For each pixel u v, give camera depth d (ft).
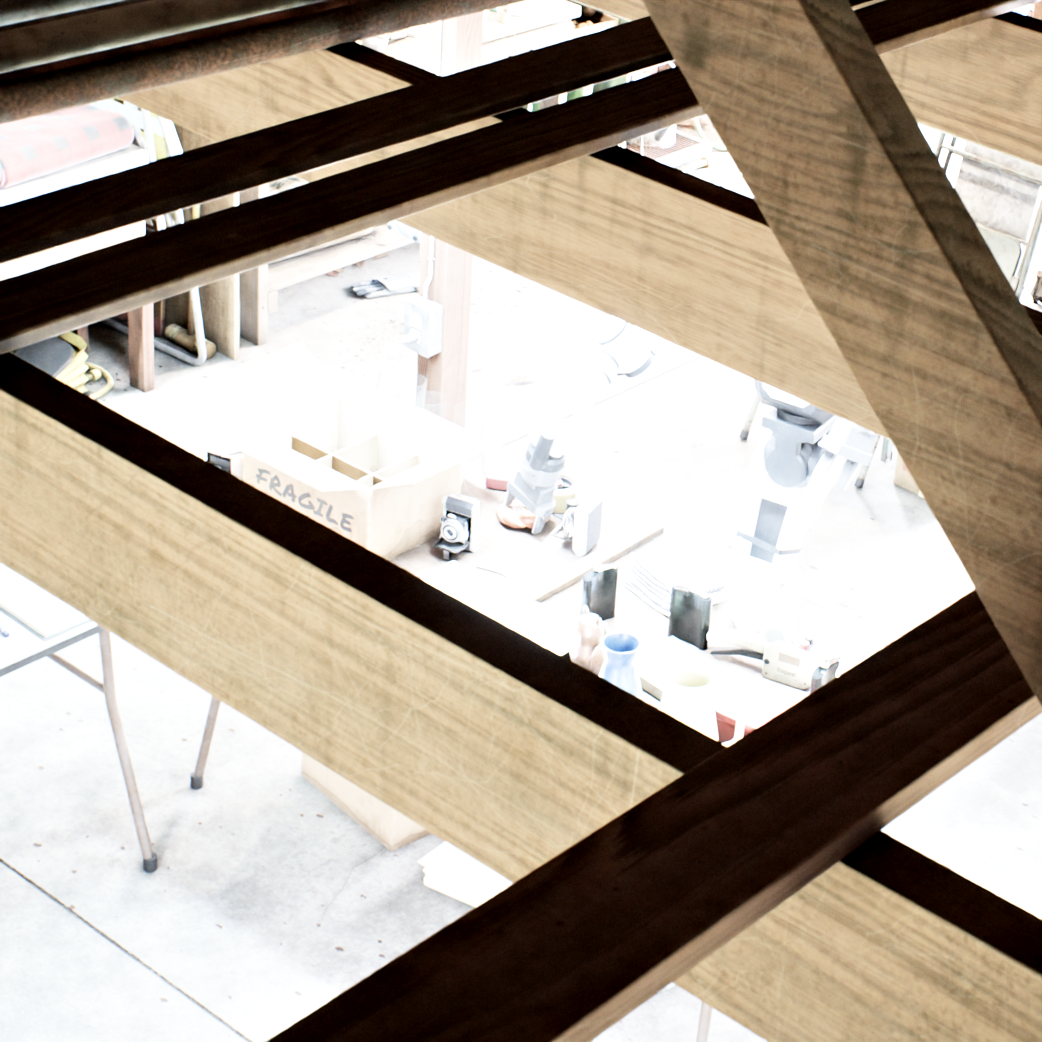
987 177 25.566
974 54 8.391
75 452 5.168
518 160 6.477
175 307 25.319
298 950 17.045
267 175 6.270
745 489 17.791
